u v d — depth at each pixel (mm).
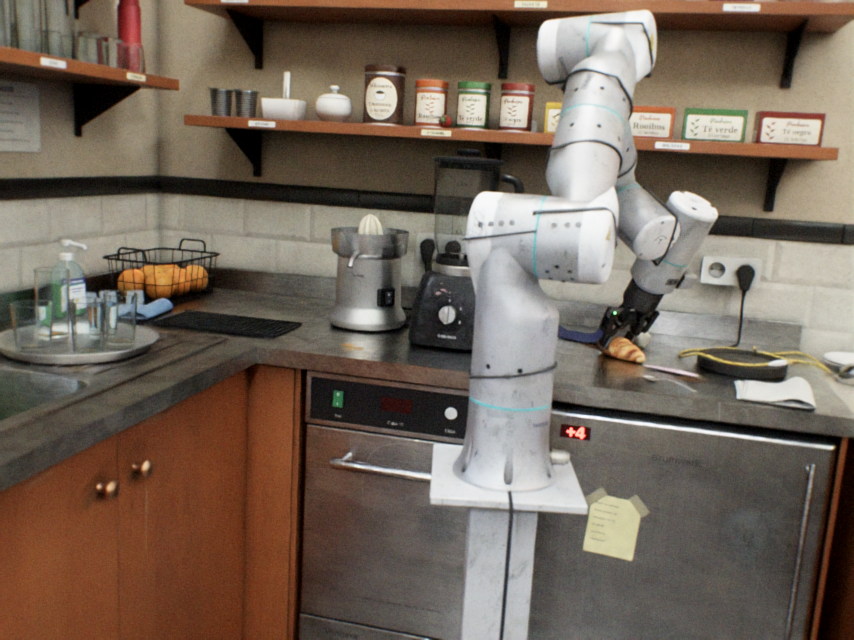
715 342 2064
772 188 1990
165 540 1527
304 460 1846
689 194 1681
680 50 2023
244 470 1825
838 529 1689
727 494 1586
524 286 1207
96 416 1260
